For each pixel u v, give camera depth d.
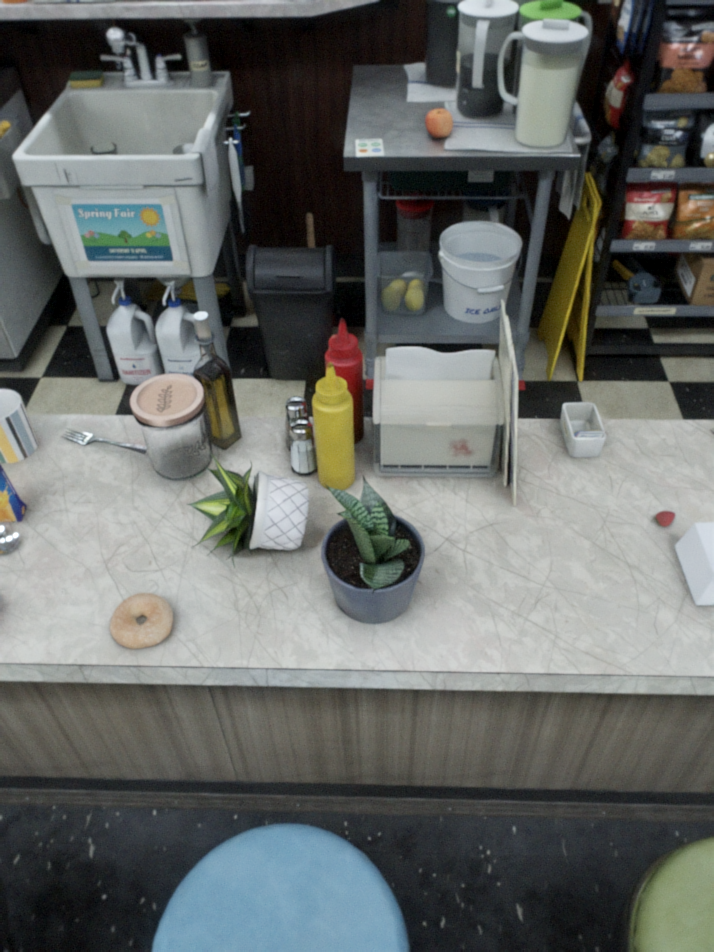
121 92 2.452
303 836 1.224
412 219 2.591
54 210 2.234
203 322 1.186
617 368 2.699
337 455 1.218
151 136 2.535
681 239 2.391
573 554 1.178
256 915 1.147
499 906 1.535
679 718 1.384
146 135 2.534
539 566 1.164
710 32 2.007
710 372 2.675
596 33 2.482
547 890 1.554
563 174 2.375
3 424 1.277
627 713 1.377
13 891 1.569
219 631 1.095
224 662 1.060
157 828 1.650
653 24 1.963
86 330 2.551
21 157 2.117
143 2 2.154
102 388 2.672
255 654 1.068
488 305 2.447
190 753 1.545
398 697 1.363
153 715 1.438
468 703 1.370
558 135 1.993
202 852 1.615
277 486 1.136
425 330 2.475
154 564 1.179
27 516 1.251
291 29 2.502
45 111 2.709
